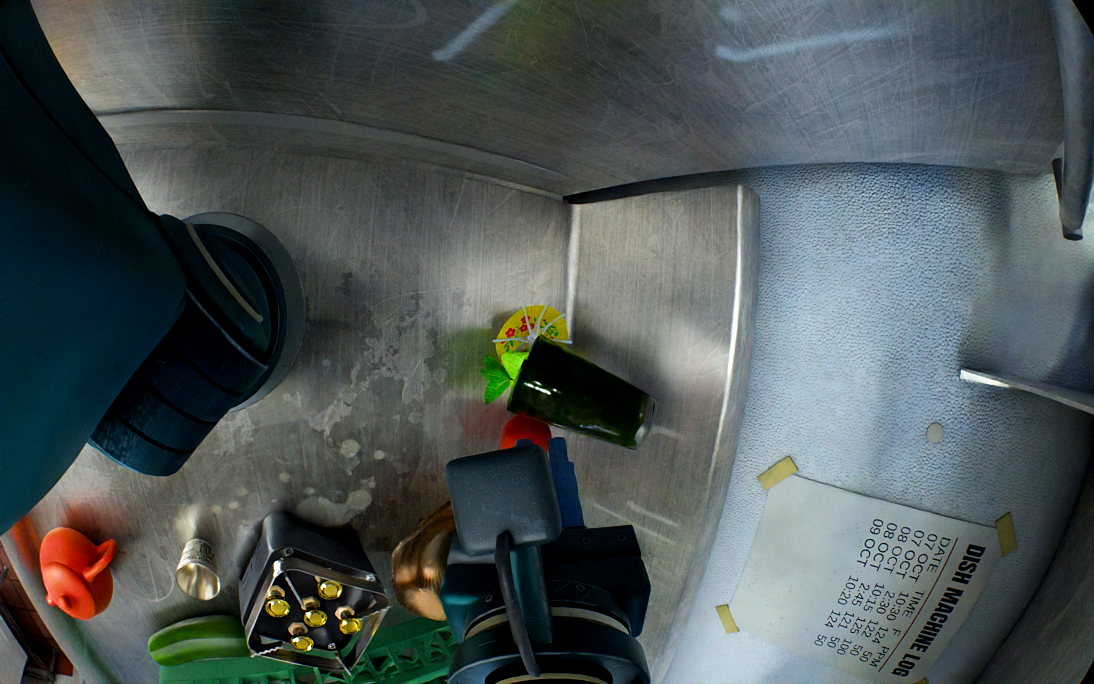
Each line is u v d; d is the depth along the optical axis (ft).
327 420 1.049
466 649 0.316
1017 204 0.412
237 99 0.530
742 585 1.159
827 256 0.953
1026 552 0.334
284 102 0.598
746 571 1.154
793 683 0.908
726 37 0.398
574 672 0.423
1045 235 0.343
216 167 0.725
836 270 0.934
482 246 1.313
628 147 0.912
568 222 1.544
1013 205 0.426
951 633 0.476
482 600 0.389
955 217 0.602
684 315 1.204
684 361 1.212
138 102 0.378
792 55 0.388
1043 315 0.384
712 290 1.121
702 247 1.135
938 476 0.666
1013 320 0.478
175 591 0.697
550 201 1.472
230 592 0.834
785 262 1.065
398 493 1.228
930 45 0.210
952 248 0.627
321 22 0.373
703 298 1.147
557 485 0.690
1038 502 0.344
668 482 1.265
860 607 0.788
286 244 0.904
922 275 0.716
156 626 0.616
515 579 0.295
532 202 1.418
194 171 0.685
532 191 1.412
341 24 0.390
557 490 0.675
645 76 0.558
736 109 0.610
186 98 0.451
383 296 1.117
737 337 1.076
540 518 0.265
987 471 0.529
